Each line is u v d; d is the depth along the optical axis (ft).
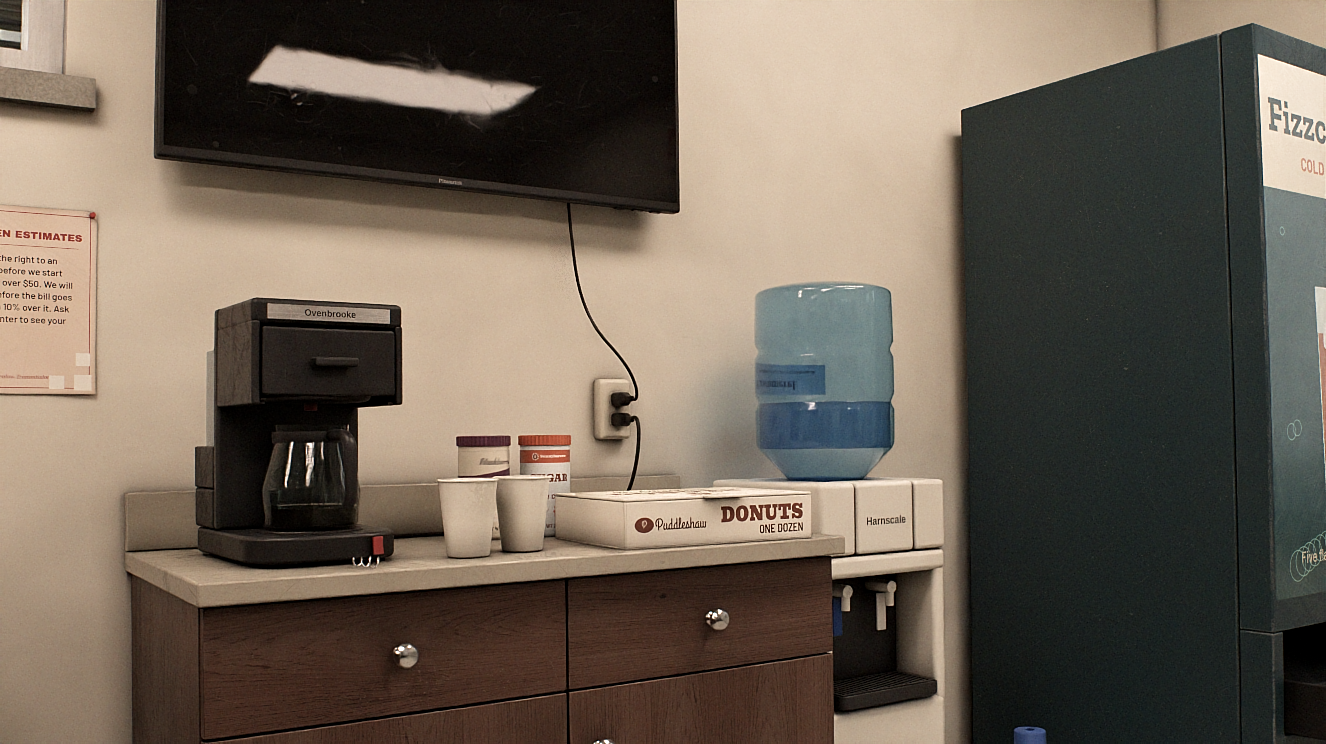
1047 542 8.559
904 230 9.138
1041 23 10.157
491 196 7.214
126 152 6.067
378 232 6.809
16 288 5.754
